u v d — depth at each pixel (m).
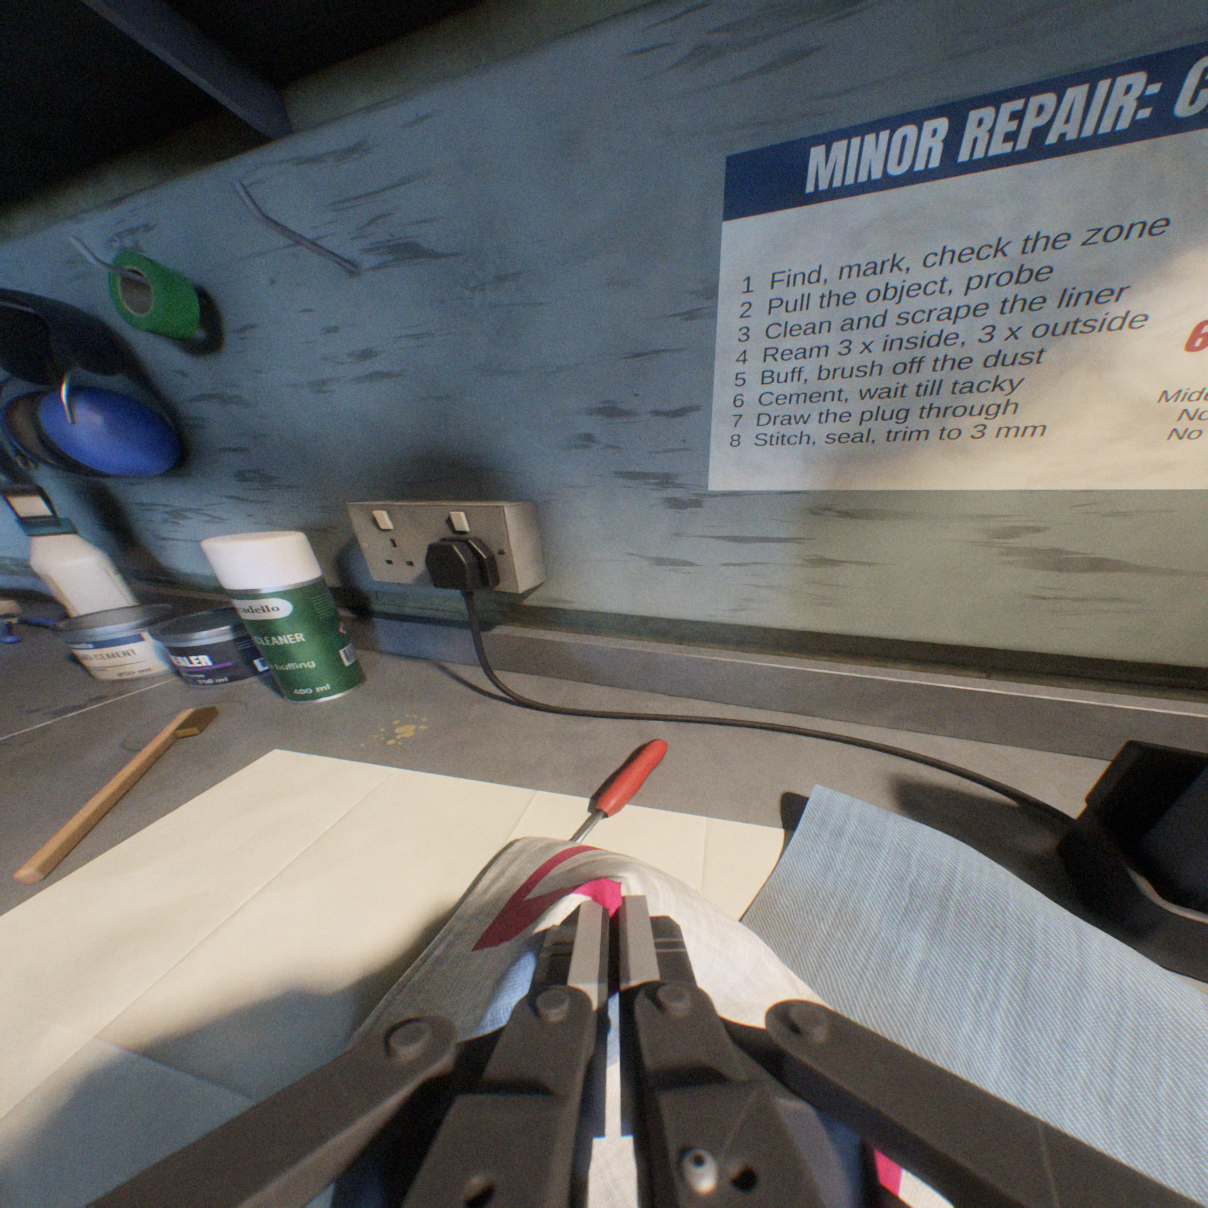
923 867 0.192
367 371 0.317
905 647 0.308
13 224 0.376
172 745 0.314
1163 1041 0.134
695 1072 0.051
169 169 0.309
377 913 0.190
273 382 0.348
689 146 0.206
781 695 0.335
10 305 0.338
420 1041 0.054
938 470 0.236
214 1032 0.151
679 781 0.269
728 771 0.277
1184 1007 0.139
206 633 0.371
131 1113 0.132
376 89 0.248
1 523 0.614
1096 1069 0.134
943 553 0.256
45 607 0.661
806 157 0.195
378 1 0.215
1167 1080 0.129
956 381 0.216
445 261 0.264
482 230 0.250
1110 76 0.161
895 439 0.236
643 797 0.256
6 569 0.726
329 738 0.319
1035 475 0.224
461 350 0.288
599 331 0.256
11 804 0.259
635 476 0.292
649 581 0.327
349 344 0.311
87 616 0.419
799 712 0.337
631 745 0.305
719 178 0.208
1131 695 0.276
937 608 0.272
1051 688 0.284
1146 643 0.245
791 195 0.203
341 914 0.190
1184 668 0.260
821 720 0.331
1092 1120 0.126
